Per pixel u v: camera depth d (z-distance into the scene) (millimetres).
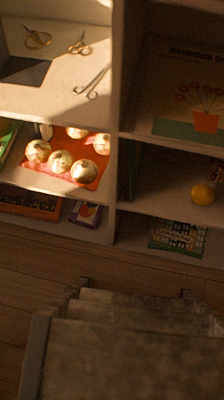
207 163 1242
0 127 1245
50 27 1012
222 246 1491
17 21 1030
